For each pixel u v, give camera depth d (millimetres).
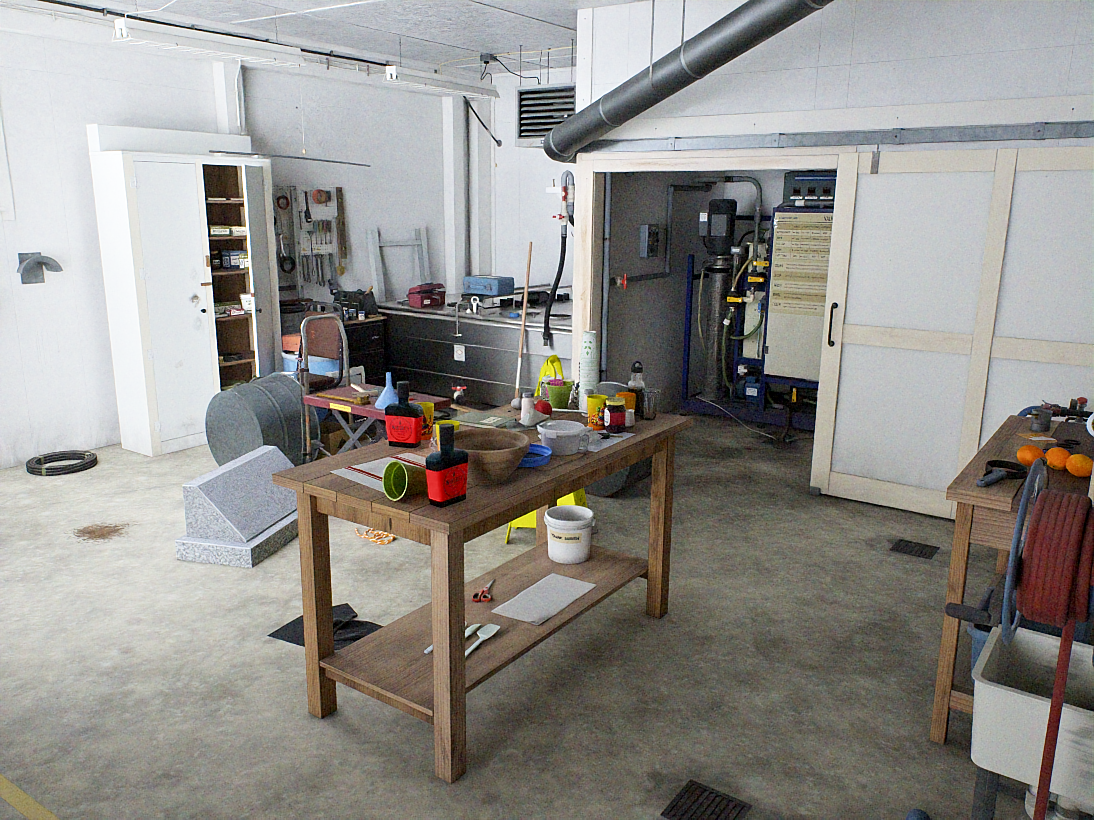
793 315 6536
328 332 6091
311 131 7271
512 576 3616
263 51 5662
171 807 2579
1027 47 4385
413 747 2858
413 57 7788
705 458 6059
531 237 8871
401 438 3125
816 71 4971
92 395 6097
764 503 5175
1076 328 4427
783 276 6525
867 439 5121
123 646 3484
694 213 7223
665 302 7032
